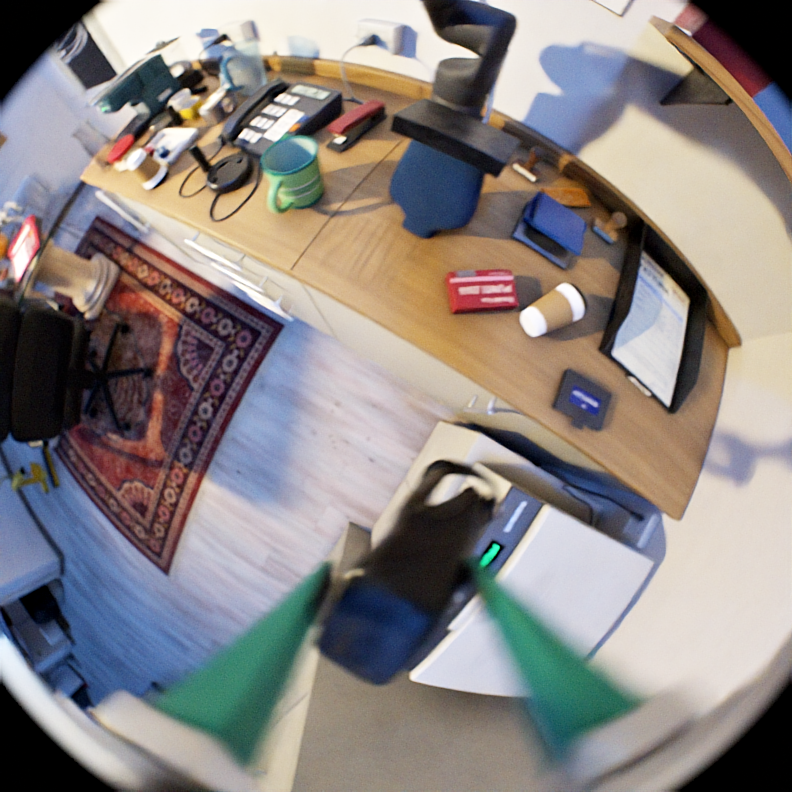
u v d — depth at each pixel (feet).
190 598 4.084
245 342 4.325
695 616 0.948
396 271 1.513
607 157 1.301
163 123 1.350
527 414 1.576
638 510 2.029
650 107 0.725
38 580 2.562
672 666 0.808
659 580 1.479
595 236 1.605
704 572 1.118
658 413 1.589
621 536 2.048
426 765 0.795
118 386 4.139
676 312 1.608
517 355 1.535
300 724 0.924
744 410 1.372
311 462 4.344
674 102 0.495
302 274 1.485
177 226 2.194
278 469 4.310
